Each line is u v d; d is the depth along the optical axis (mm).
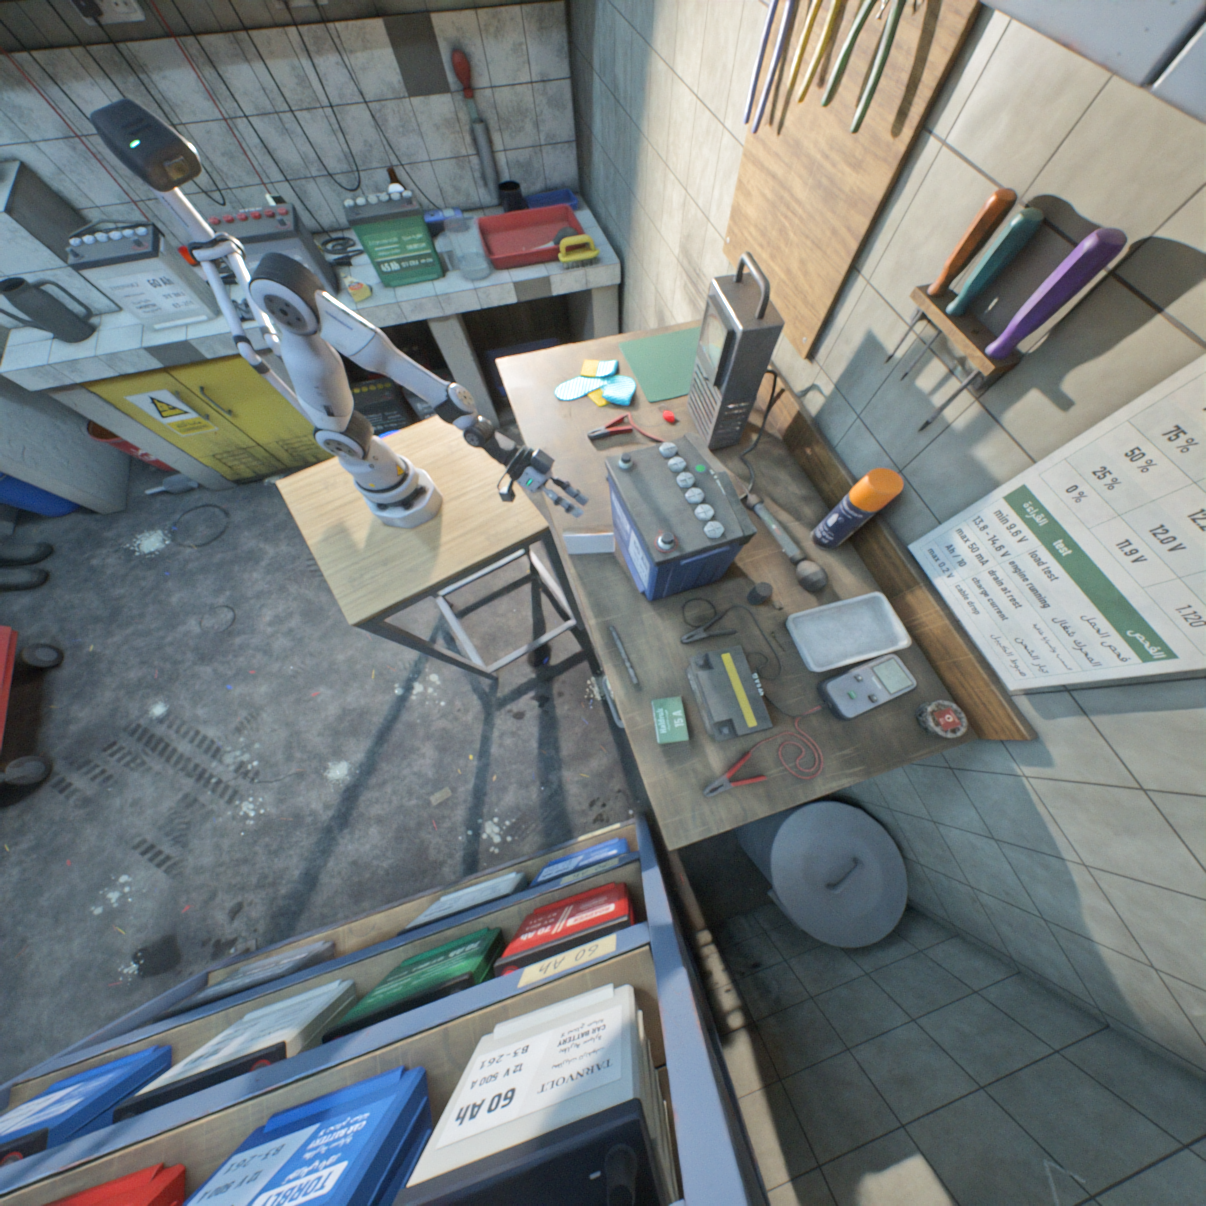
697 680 609
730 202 832
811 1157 588
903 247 541
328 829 1376
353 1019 659
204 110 1187
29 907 1287
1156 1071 559
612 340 1015
